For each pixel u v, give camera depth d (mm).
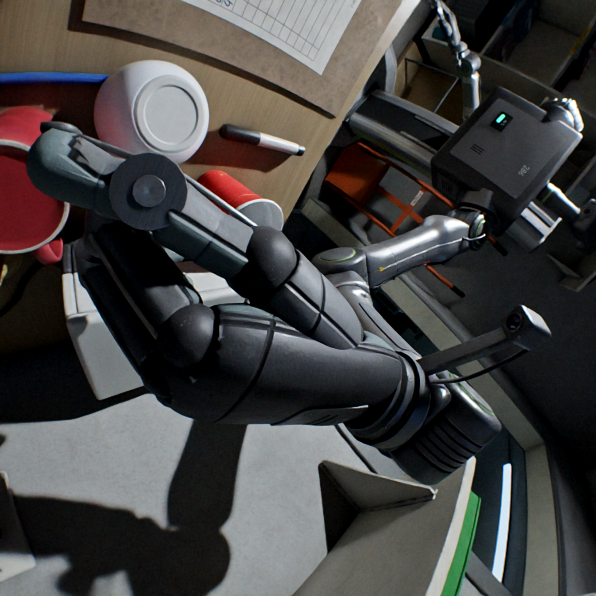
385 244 461
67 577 104
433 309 1200
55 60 84
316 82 235
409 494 258
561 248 926
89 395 253
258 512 263
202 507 236
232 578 186
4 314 177
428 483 138
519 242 649
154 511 205
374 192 1598
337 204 1813
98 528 158
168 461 257
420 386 122
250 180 307
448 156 544
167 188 51
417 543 177
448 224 491
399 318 5278
